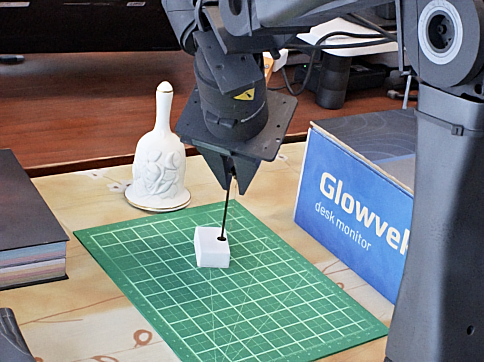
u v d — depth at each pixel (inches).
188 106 33.88
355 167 38.10
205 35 30.40
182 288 36.28
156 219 40.97
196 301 35.59
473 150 19.87
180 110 52.07
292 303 36.33
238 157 33.42
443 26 19.59
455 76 19.08
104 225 39.89
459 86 19.78
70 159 44.70
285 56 35.29
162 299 35.40
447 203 20.59
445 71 19.34
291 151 49.54
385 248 37.22
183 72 57.76
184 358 32.26
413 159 38.02
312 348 33.77
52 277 35.67
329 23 56.32
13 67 54.98
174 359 32.33
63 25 50.30
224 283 37.01
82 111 50.19
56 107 50.24
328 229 40.40
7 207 36.57
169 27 53.22
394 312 22.83
